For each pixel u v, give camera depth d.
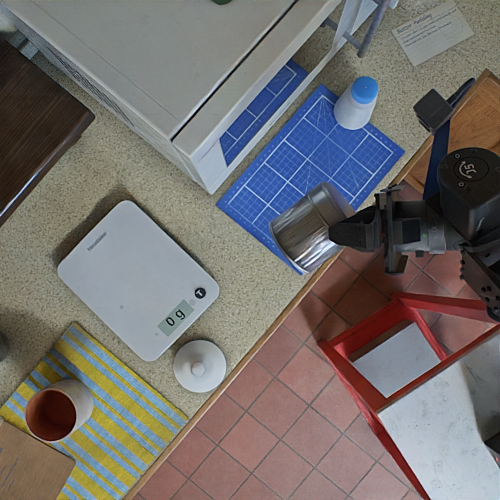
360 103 0.731
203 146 0.562
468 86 0.527
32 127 0.721
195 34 0.557
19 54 0.727
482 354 0.817
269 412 1.696
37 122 0.721
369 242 0.491
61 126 0.721
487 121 1.000
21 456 0.785
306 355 1.708
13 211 0.738
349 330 1.580
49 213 0.814
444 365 0.836
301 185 0.818
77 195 0.816
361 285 1.723
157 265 0.794
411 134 0.828
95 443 0.792
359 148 0.822
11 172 0.717
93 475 0.789
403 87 0.832
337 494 1.684
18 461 0.785
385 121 0.829
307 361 1.707
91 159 0.820
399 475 1.689
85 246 0.794
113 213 0.797
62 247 0.811
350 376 1.096
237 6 0.559
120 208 0.798
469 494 0.804
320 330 1.713
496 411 0.812
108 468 0.790
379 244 0.502
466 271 0.504
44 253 0.811
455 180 0.460
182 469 1.683
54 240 0.812
